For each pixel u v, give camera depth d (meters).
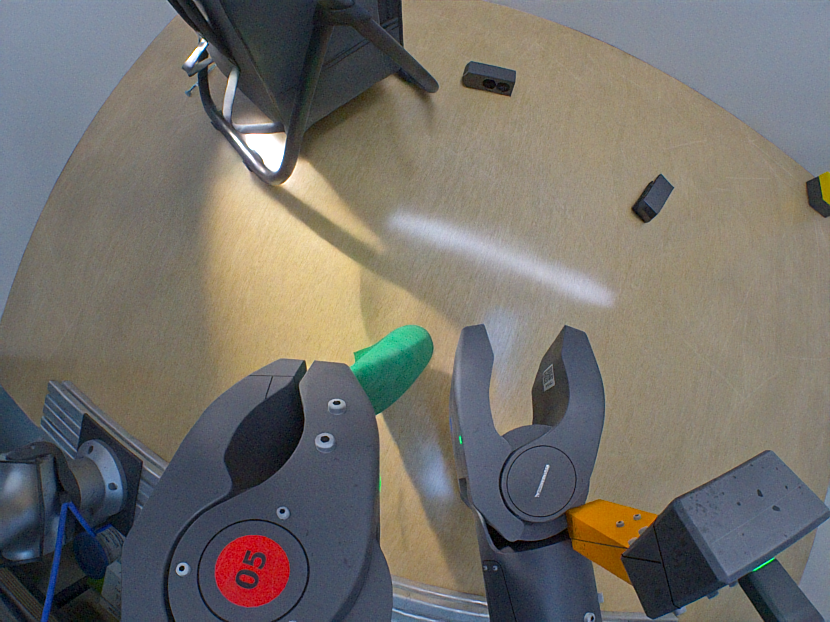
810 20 0.210
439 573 0.311
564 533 0.144
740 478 0.051
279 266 0.374
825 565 0.244
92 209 0.401
